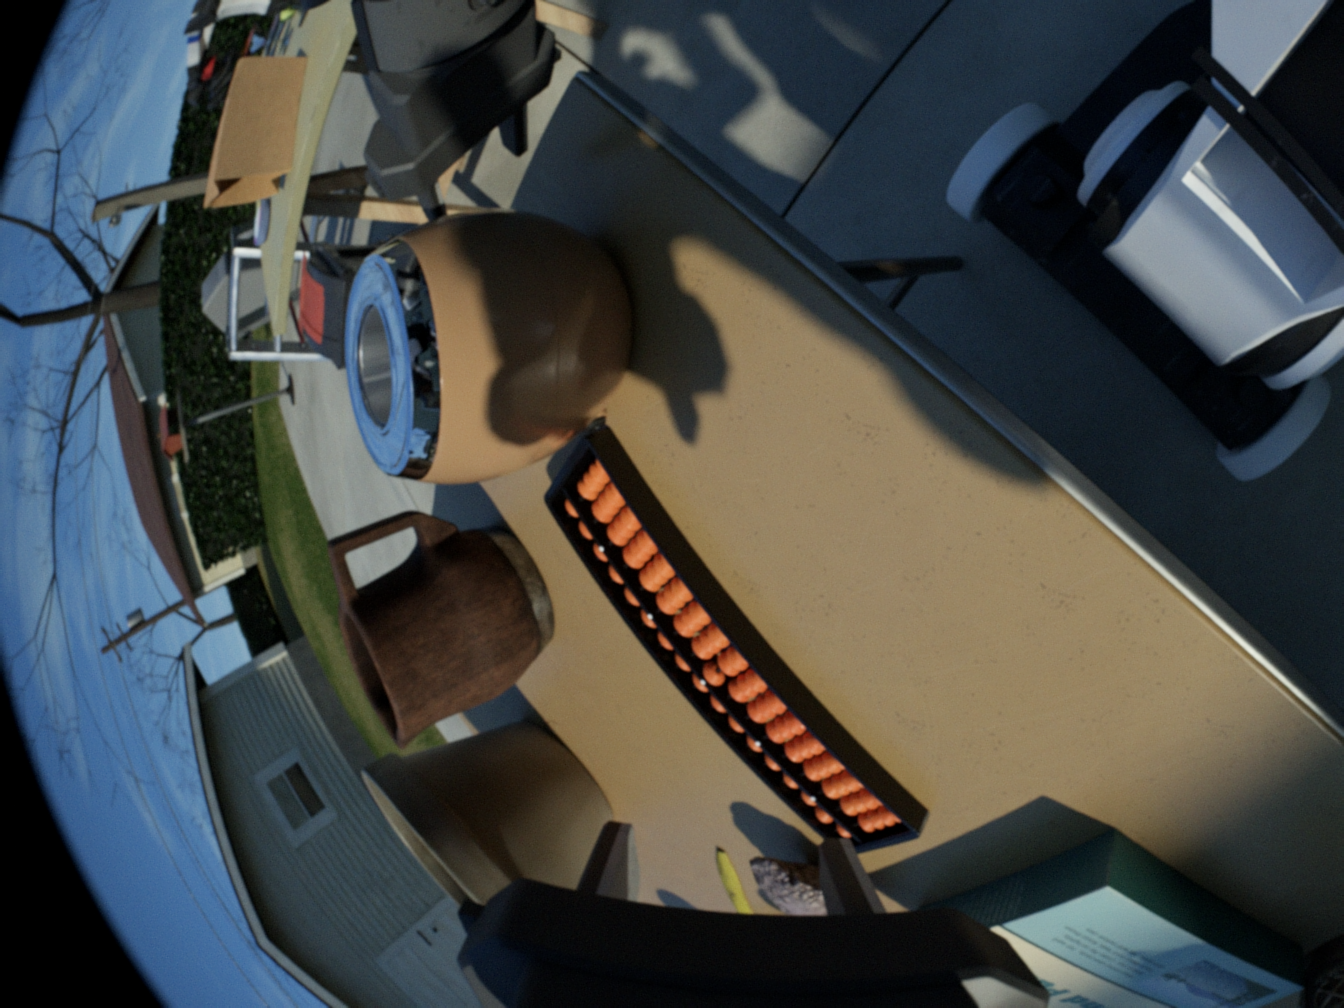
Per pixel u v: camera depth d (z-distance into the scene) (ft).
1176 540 3.330
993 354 3.378
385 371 0.710
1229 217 0.885
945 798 1.114
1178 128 0.999
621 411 1.107
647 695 1.285
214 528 8.618
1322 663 3.231
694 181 0.967
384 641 0.812
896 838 1.084
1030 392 3.371
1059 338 3.270
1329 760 0.890
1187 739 0.952
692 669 1.124
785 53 3.286
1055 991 1.008
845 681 1.101
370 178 0.591
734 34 3.334
